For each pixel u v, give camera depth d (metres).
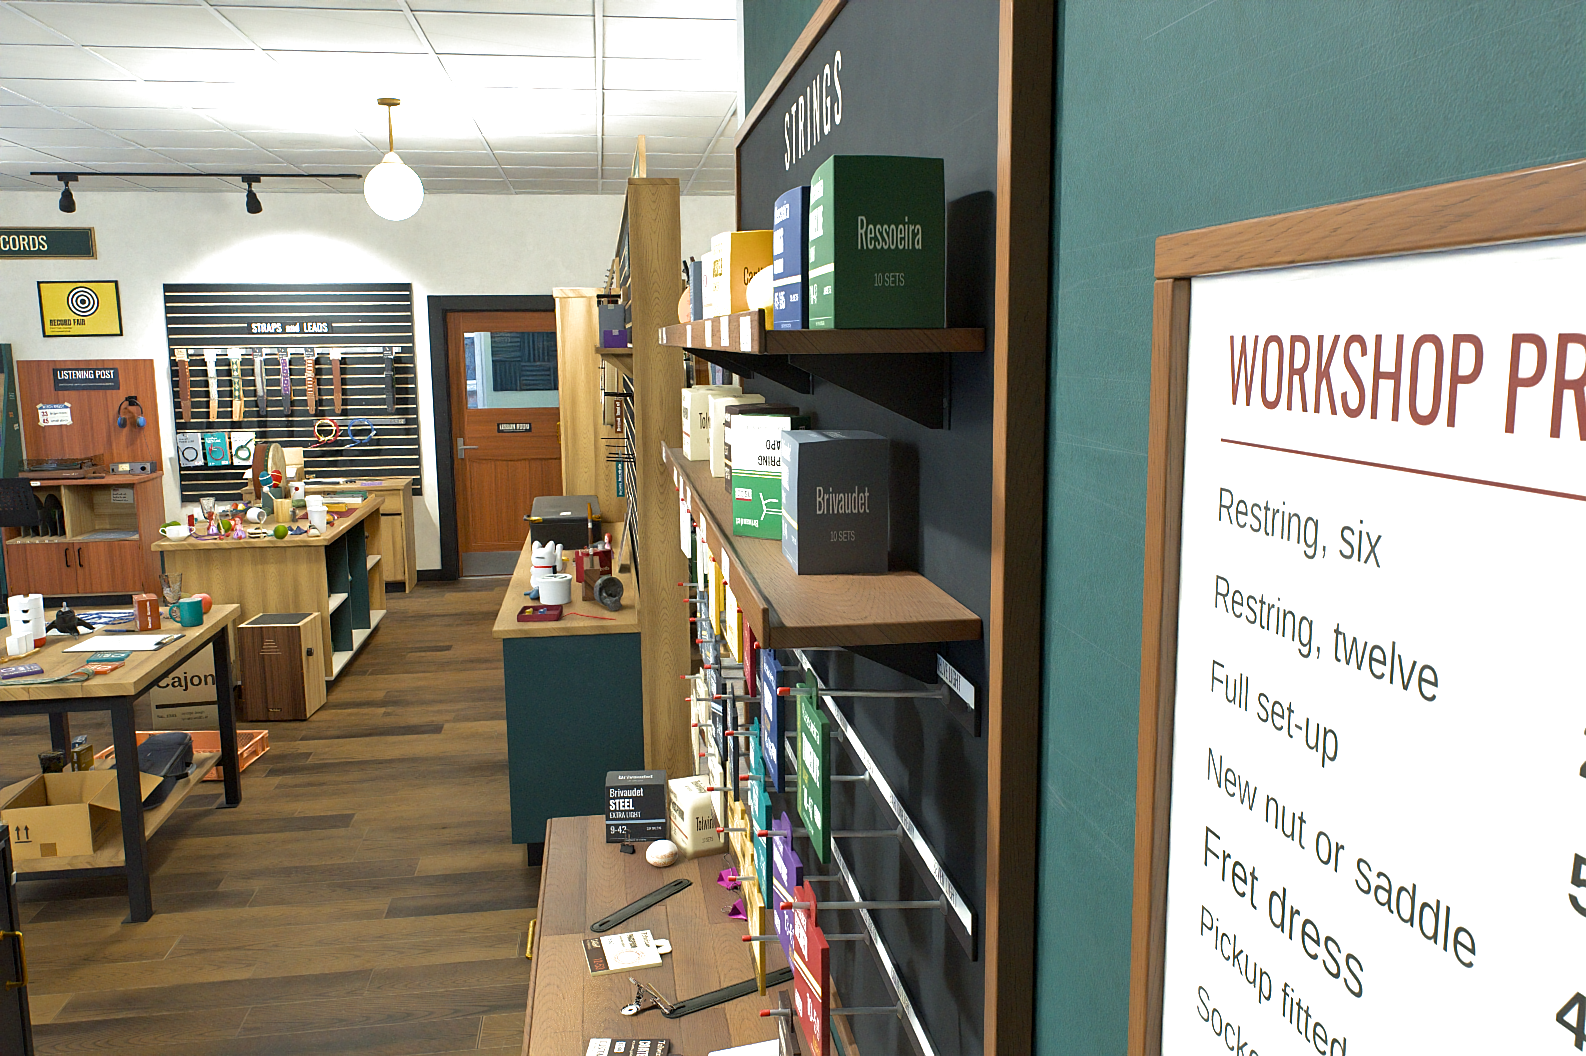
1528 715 0.367
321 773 5.302
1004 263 0.769
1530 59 0.371
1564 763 0.353
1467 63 0.398
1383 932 0.440
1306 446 0.478
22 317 8.833
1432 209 0.387
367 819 4.786
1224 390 0.539
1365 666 0.445
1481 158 0.393
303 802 4.970
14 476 8.812
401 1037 3.284
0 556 8.658
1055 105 0.754
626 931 1.956
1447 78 0.408
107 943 3.816
